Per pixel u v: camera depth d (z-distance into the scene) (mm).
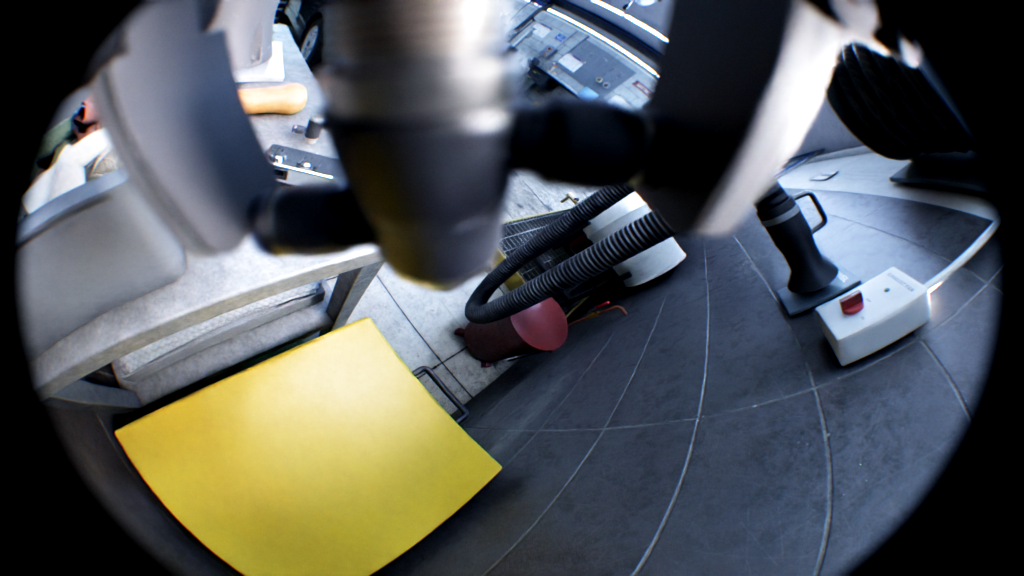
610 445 419
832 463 108
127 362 162
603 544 196
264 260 207
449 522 352
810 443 159
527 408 779
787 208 359
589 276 691
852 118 329
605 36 4006
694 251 1494
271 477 228
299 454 280
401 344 1107
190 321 149
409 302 1237
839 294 315
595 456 408
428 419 443
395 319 1151
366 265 340
